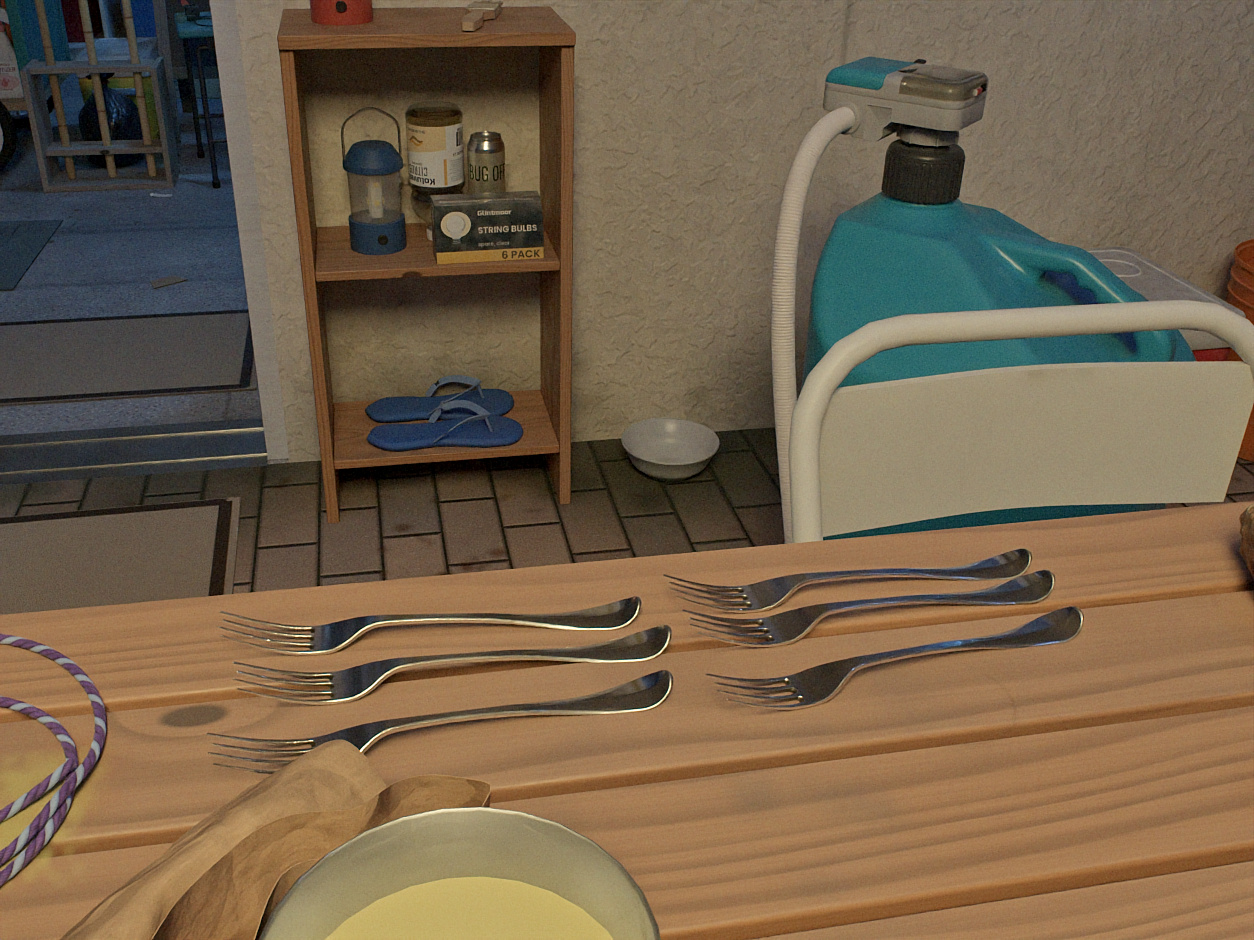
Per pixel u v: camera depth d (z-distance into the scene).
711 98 2.090
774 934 0.463
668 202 2.166
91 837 0.486
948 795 0.516
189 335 2.756
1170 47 2.209
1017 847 0.491
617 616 0.617
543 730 0.546
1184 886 0.475
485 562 1.990
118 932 0.376
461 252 1.908
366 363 2.201
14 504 2.113
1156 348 1.377
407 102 1.995
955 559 0.676
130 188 3.734
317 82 1.952
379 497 2.163
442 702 0.561
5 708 0.550
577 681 0.576
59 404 2.452
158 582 1.909
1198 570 0.671
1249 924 0.459
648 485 2.222
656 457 2.303
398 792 0.416
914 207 1.455
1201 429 0.943
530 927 0.367
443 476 2.233
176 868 0.397
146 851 0.478
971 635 0.615
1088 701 0.572
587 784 0.523
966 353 1.351
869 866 0.481
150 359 2.638
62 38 4.187
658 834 0.493
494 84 2.008
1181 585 0.659
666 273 2.231
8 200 3.618
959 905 0.476
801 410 0.847
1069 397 0.919
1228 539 0.700
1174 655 0.604
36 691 0.560
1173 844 0.494
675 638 0.607
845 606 0.615
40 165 3.650
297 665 0.582
